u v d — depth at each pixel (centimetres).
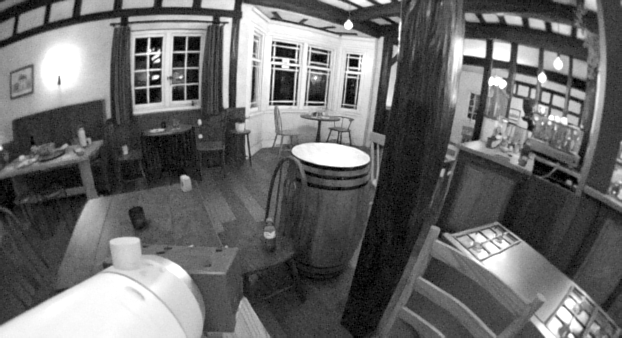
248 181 306.8
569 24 104.8
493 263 78.5
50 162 124.6
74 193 167.1
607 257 64.6
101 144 192.0
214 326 12.9
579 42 130.1
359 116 522.0
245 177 318.3
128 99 234.0
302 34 415.0
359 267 101.7
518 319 32.9
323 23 383.7
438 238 211.3
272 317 123.2
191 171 320.4
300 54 439.0
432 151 68.7
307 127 507.8
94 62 191.6
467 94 688.7
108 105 226.4
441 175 261.1
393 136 77.0
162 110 274.8
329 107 524.9
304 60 442.4
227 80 318.3
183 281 11.8
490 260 80.7
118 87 224.7
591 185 85.7
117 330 5.1
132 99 235.6
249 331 48.6
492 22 246.9
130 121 244.9
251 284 146.7
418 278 62.1
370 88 493.6
